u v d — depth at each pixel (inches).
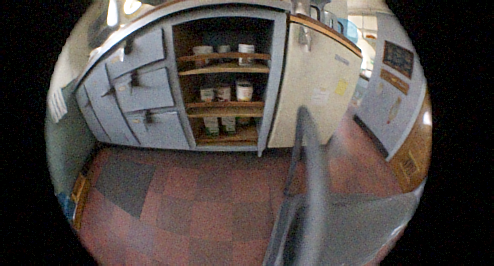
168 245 11.54
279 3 7.54
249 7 9.19
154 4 12.49
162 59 13.33
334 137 38.50
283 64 16.32
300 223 7.89
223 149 27.93
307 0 8.88
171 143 25.26
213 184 25.01
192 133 24.69
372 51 36.69
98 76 9.87
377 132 31.62
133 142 25.08
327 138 27.20
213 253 12.28
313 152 3.52
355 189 19.12
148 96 16.67
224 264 10.42
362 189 18.05
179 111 20.24
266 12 9.63
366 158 27.23
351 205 5.09
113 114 17.83
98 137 23.41
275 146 27.97
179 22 9.80
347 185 21.13
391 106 18.85
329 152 32.21
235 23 19.96
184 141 24.83
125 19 11.81
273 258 7.32
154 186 22.13
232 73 35.43
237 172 27.93
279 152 31.19
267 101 19.62
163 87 16.03
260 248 13.36
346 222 3.53
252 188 24.49
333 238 2.97
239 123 34.84
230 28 25.42
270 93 18.59
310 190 2.63
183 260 9.62
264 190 24.00
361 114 45.30
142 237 10.56
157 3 12.77
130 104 17.05
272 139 26.23
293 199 13.22
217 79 36.60
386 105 22.78
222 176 26.87
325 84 16.81
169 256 9.41
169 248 11.03
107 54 8.27
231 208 20.61
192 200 21.26
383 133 26.59
